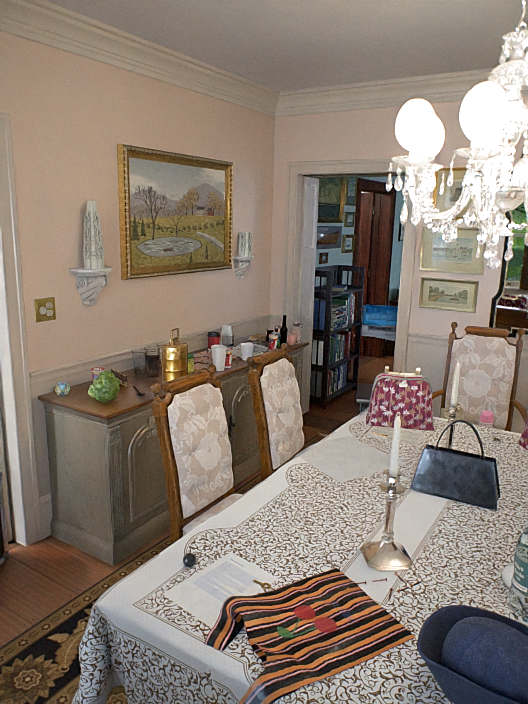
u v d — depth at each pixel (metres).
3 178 2.438
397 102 3.675
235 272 4.025
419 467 1.876
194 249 3.596
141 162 3.102
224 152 3.738
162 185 3.267
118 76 2.902
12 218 2.496
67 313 2.844
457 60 3.139
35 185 2.588
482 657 1.018
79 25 2.583
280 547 1.545
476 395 3.202
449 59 3.124
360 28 2.657
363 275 5.296
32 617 2.325
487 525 1.683
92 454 2.638
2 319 2.568
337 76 3.557
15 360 2.617
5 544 2.682
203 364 3.377
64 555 2.755
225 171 3.740
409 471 2.036
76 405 2.611
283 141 4.185
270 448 2.576
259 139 4.060
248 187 4.029
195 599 1.326
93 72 2.768
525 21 2.507
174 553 1.498
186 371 3.001
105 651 1.321
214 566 1.453
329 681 1.099
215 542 1.562
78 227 2.826
